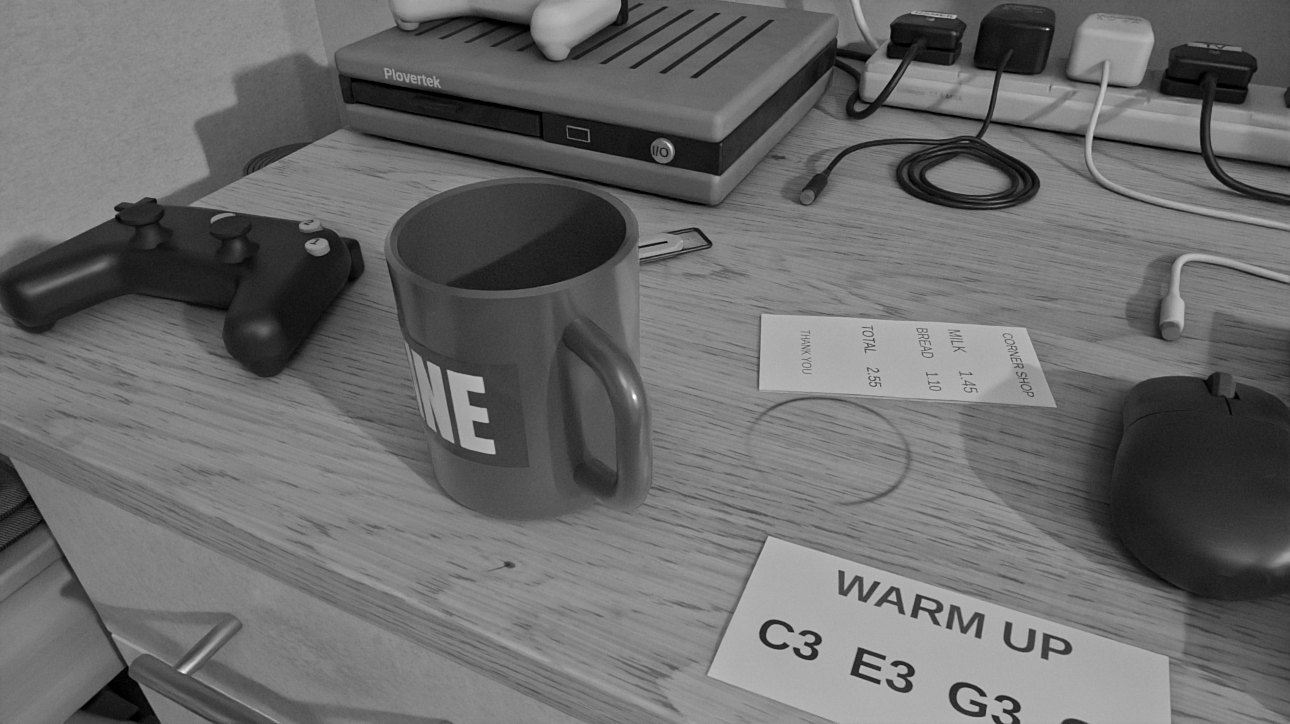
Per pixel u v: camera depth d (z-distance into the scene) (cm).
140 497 34.5
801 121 62.3
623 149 51.7
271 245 42.0
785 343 40.6
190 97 85.8
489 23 61.8
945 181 54.3
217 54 87.3
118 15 77.7
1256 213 50.6
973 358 39.5
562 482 30.9
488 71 53.7
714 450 35.0
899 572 30.0
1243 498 27.8
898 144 58.9
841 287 44.6
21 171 73.8
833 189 53.6
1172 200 52.0
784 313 42.8
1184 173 54.9
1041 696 26.1
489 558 30.7
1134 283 44.7
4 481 51.7
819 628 28.1
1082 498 32.7
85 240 42.6
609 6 57.5
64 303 41.2
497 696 35.6
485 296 26.2
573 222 33.0
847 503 32.6
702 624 28.4
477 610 28.9
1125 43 56.0
